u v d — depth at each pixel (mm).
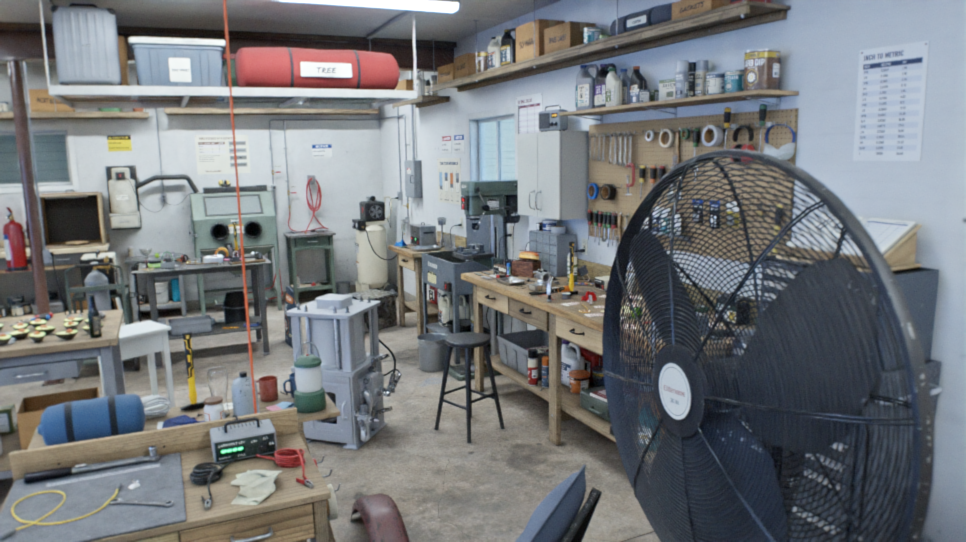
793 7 3117
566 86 4899
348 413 4180
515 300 4506
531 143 4945
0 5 4496
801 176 979
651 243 1320
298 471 2050
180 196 8067
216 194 7917
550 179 4752
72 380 5624
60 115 7116
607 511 3419
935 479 2705
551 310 3971
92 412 2461
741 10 3046
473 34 6172
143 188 7884
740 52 3429
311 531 1911
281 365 5966
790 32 3146
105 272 5886
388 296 7193
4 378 3402
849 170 2941
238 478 1997
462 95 6535
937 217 2613
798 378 995
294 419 2336
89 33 4322
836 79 2955
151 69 4458
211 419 2641
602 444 4218
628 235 1475
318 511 1924
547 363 4508
